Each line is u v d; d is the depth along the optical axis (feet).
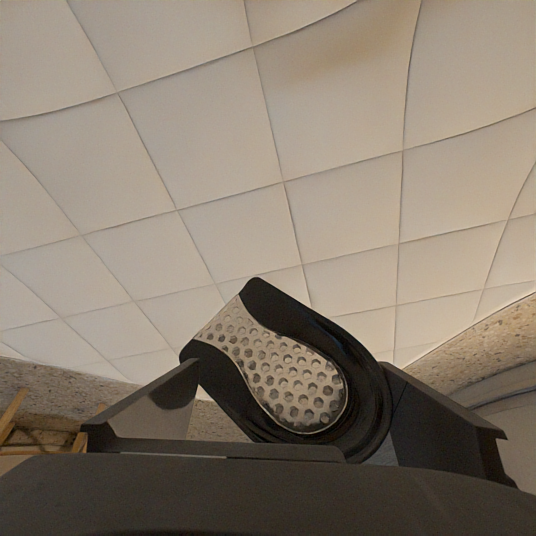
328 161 1.030
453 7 0.807
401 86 0.890
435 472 0.177
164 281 1.371
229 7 0.769
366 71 0.862
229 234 1.212
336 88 0.886
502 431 0.225
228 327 0.554
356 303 1.507
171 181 1.060
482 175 1.081
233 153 1.002
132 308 1.483
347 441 0.400
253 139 0.975
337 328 0.478
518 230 1.245
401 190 1.109
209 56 0.827
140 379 1.918
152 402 0.314
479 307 1.554
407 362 1.893
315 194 1.109
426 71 0.871
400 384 0.366
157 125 0.938
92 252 1.252
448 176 1.078
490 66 0.884
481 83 0.904
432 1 0.795
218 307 1.498
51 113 0.911
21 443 6.535
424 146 1.006
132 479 0.168
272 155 1.010
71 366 1.800
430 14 0.806
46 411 6.236
